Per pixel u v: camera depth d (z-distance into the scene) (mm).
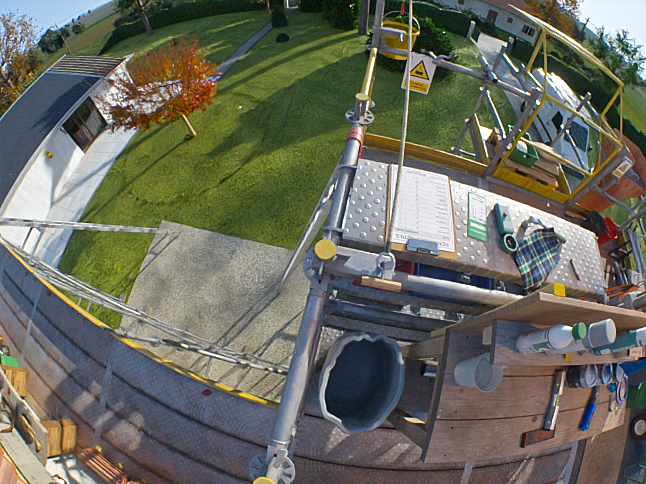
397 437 1245
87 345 1426
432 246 703
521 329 501
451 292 669
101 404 1230
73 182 7569
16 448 433
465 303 1100
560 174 2102
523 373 654
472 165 2060
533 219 693
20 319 1426
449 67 1326
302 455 1207
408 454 1184
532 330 496
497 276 707
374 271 648
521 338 468
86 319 1521
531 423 562
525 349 447
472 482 1021
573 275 655
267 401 1314
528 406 595
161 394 1334
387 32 1234
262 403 1234
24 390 1076
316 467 1168
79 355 1379
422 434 713
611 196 1512
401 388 931
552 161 1949
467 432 588
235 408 1335
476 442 566
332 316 1605
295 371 583
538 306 396
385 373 1259
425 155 2151
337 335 1551
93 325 1506
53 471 634
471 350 712
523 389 628
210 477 1094
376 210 767
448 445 575
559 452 973
